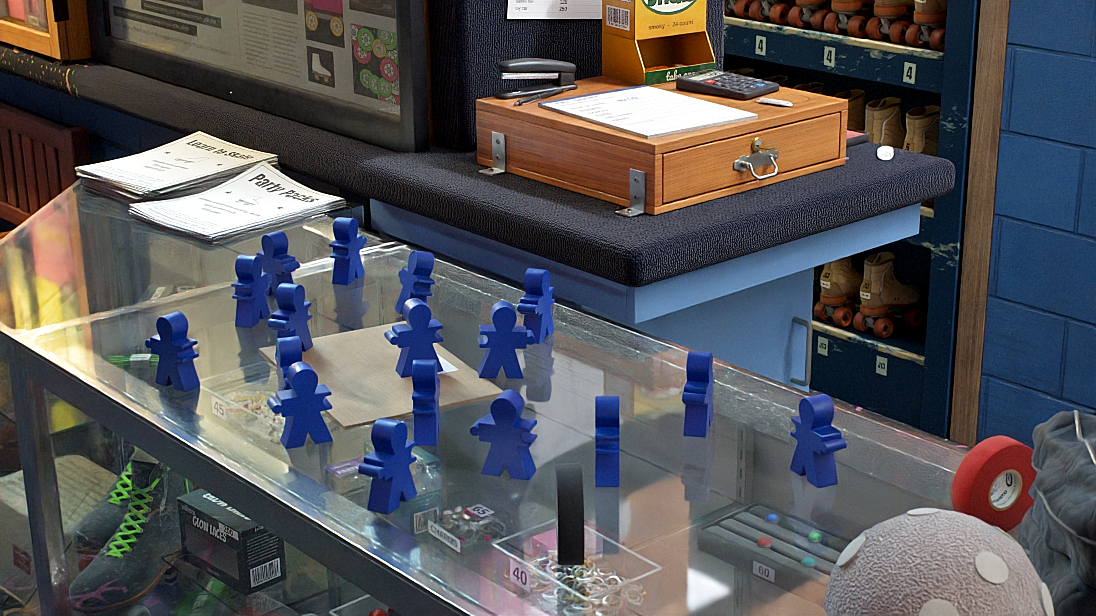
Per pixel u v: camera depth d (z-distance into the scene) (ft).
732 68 16.164
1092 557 4.605
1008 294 13.247
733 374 7.012
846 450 6.476
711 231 7.966
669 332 8.744
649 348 7.310
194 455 6.347
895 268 15.716
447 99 9.346
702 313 8.877
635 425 7.558
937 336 13.866
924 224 13.721
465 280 8.218
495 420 5.978
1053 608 4.740
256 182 9.645
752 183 8.560
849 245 8.835
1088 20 12.166
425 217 9.017
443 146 9.518
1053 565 4.865
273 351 7.234
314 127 10.139
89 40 12.231
